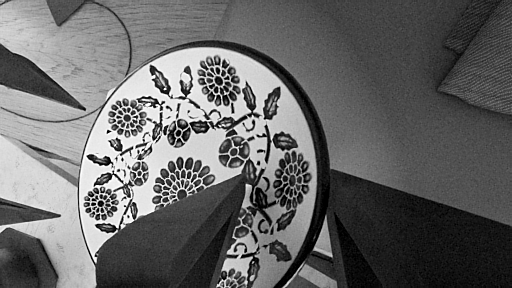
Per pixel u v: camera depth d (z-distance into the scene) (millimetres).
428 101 244
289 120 104
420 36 242
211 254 110
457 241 57
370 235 71
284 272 107
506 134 225
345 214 89
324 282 856
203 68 127
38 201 620
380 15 253
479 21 224
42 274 626
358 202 80
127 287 79
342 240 94
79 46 411
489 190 232
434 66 240
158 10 349
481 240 56
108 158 181
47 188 603
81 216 192
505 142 226
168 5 343
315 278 866
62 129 441
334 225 99
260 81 109
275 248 115
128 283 78
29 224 641
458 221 63
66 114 435
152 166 166
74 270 590
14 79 164
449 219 64
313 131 96
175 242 78
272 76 103
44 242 624
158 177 164
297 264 103
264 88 109
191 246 81
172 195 158
